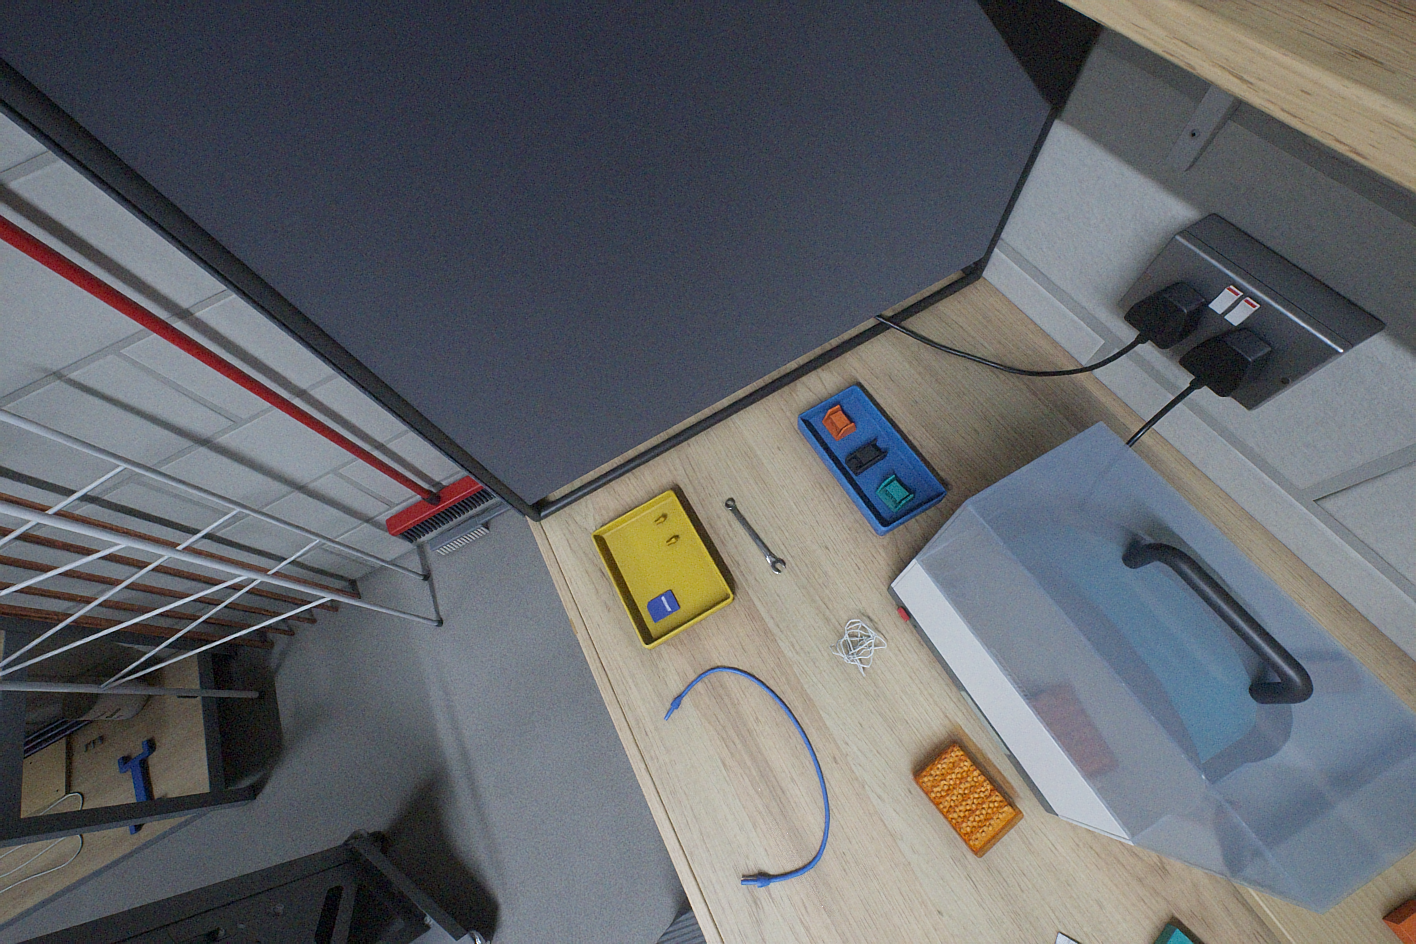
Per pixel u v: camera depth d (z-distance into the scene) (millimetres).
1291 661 243
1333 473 466
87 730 1412
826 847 485
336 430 1142
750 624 573
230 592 1391
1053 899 449
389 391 393
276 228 280
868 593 569
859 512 605
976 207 573
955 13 373
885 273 590
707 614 567
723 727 537
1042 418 619
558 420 519
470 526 1563
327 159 267
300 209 278
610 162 338
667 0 283
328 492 1274
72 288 736
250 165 254
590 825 1267
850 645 544
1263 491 526
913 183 493
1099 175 516
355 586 1604
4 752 1002
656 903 1188
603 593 609
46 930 1342
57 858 1292
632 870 1219
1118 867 451
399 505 1440
